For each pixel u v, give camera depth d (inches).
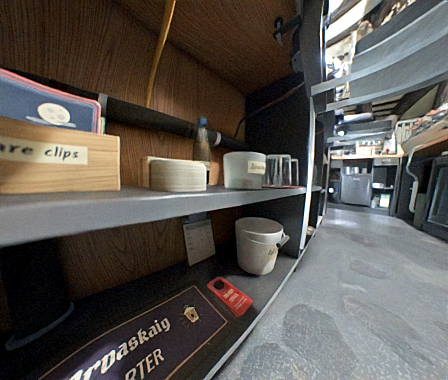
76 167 4.65
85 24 9.44
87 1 9.45
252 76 22.28
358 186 70.89
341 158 77.21
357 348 9.60
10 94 4.26
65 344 7.63
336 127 37.05
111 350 7.49
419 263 21.04
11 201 2.31
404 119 115.94
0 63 7.33
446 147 38.05
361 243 32.17
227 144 22.99
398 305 13.26
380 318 11.95
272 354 9.83
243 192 7.35
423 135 42.25
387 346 9.70
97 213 2.88
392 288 15.83
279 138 23.59
